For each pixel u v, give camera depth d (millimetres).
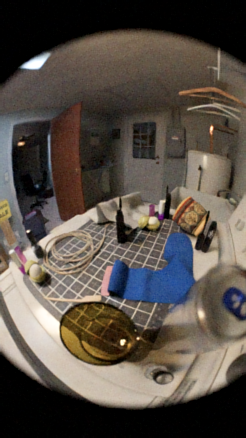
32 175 3839
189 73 482
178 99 1336
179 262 223
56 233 343
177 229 373
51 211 2581
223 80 137
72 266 240
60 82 519
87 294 187
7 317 89
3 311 91
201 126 1673
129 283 213
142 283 208
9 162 950
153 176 2708
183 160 2196
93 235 341
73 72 415
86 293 188
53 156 1594
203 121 1594
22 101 449
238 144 765
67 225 385
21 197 3829
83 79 640
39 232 1486
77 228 372
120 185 3174
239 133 666
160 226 386
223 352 63
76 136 1253
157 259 270
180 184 2448
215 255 272
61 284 195
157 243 318
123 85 978
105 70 542
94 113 2001
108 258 270
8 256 1176
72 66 296
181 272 212
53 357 60
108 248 299
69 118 1158
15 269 190
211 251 287
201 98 1045
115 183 3221
